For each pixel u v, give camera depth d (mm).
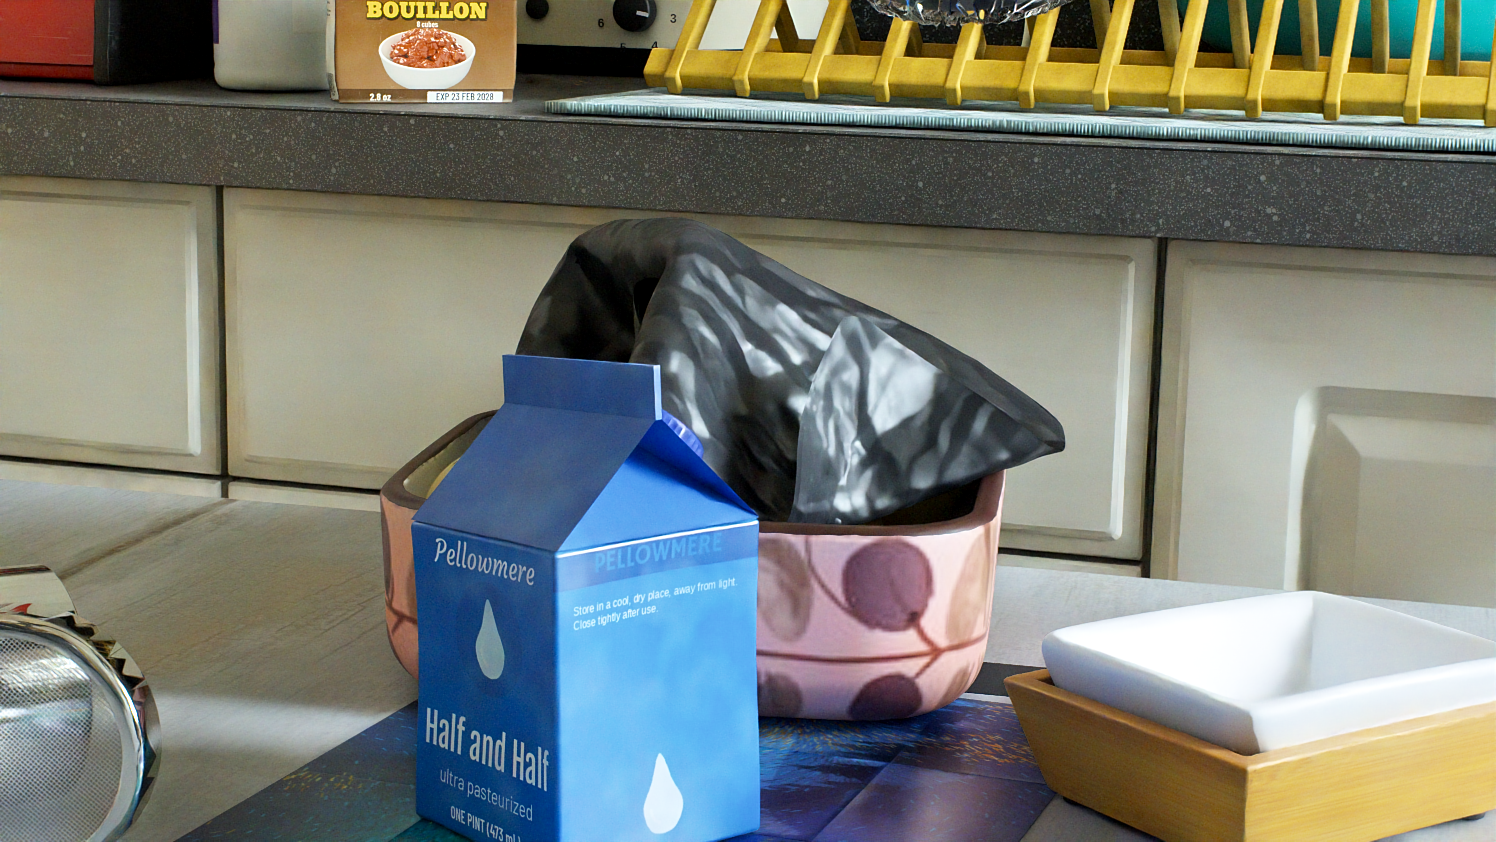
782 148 1124
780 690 792
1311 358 1088
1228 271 1093
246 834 704
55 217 1263
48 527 1055
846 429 833
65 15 1308
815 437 821
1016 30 1719
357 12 1208
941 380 846
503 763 685
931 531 783
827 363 829
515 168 1164
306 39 1278
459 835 706
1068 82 1176
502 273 1195
